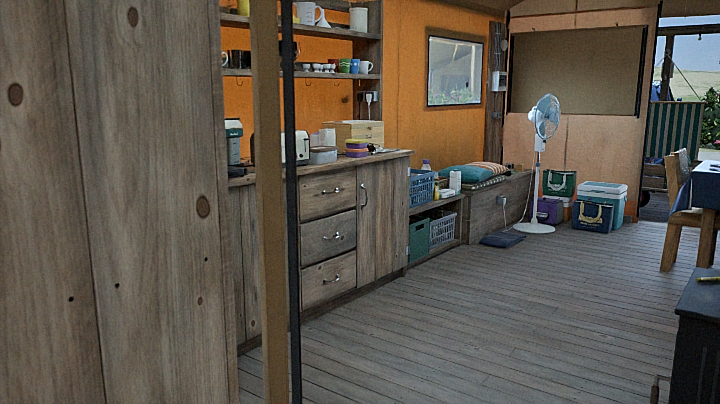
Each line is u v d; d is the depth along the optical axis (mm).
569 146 5744
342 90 3913
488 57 5656
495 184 4972
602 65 5410
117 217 719
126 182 723
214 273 859
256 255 2697
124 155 716
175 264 800
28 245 636
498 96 5933
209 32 800
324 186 3047
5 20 590
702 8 4764
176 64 761
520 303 3425
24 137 618
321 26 3333
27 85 614
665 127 7461
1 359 627
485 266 4138
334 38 3646
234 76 2978
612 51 5335
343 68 3504
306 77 3246
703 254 3754
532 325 3107
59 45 636
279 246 870
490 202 4952
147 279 766
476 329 3055
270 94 827
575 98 5611
